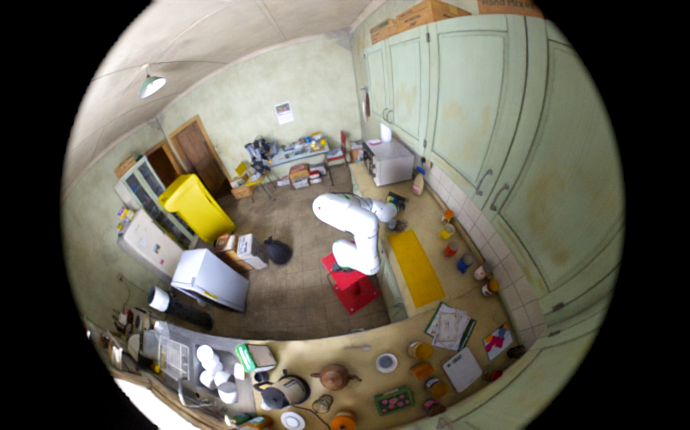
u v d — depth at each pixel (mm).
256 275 1957
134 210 1228
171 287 1787
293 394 387
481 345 469
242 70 1821
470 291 704
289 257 2041
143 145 1415
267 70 1964
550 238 187
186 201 1690
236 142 2755
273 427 281
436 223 1087
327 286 1767
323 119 2859
